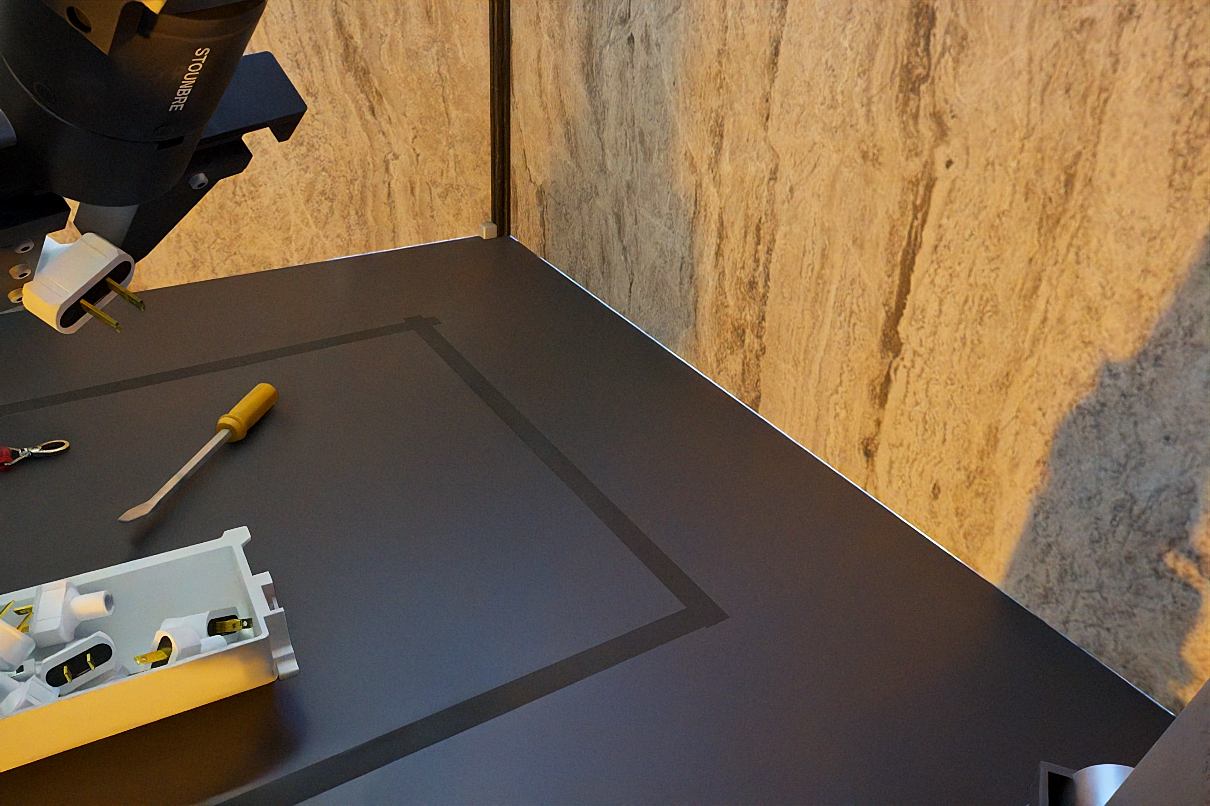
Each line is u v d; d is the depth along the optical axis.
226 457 0.778
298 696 0.569
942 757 0.557
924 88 0.642
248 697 0.566
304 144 1.066
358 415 0.846
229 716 0.553
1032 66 0.572
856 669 0.614
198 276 1.070
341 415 0.844
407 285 1.096
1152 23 0.508
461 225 1.227
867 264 0.725
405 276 1.118
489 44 1.131
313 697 0.569
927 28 0.629
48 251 0.342
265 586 0.567
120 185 0.275
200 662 0.501
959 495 0.703
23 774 0.512
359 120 1.088
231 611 0.588
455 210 1.212
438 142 1.155
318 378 0.899
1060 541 0.637
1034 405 0.629
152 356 0.917
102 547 0.674
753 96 0.789
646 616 0.645
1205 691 0.229
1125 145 0.536
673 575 0.683
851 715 0.581
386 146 1.120
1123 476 0.587
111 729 0.503
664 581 0.677
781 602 0.666
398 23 1.060
